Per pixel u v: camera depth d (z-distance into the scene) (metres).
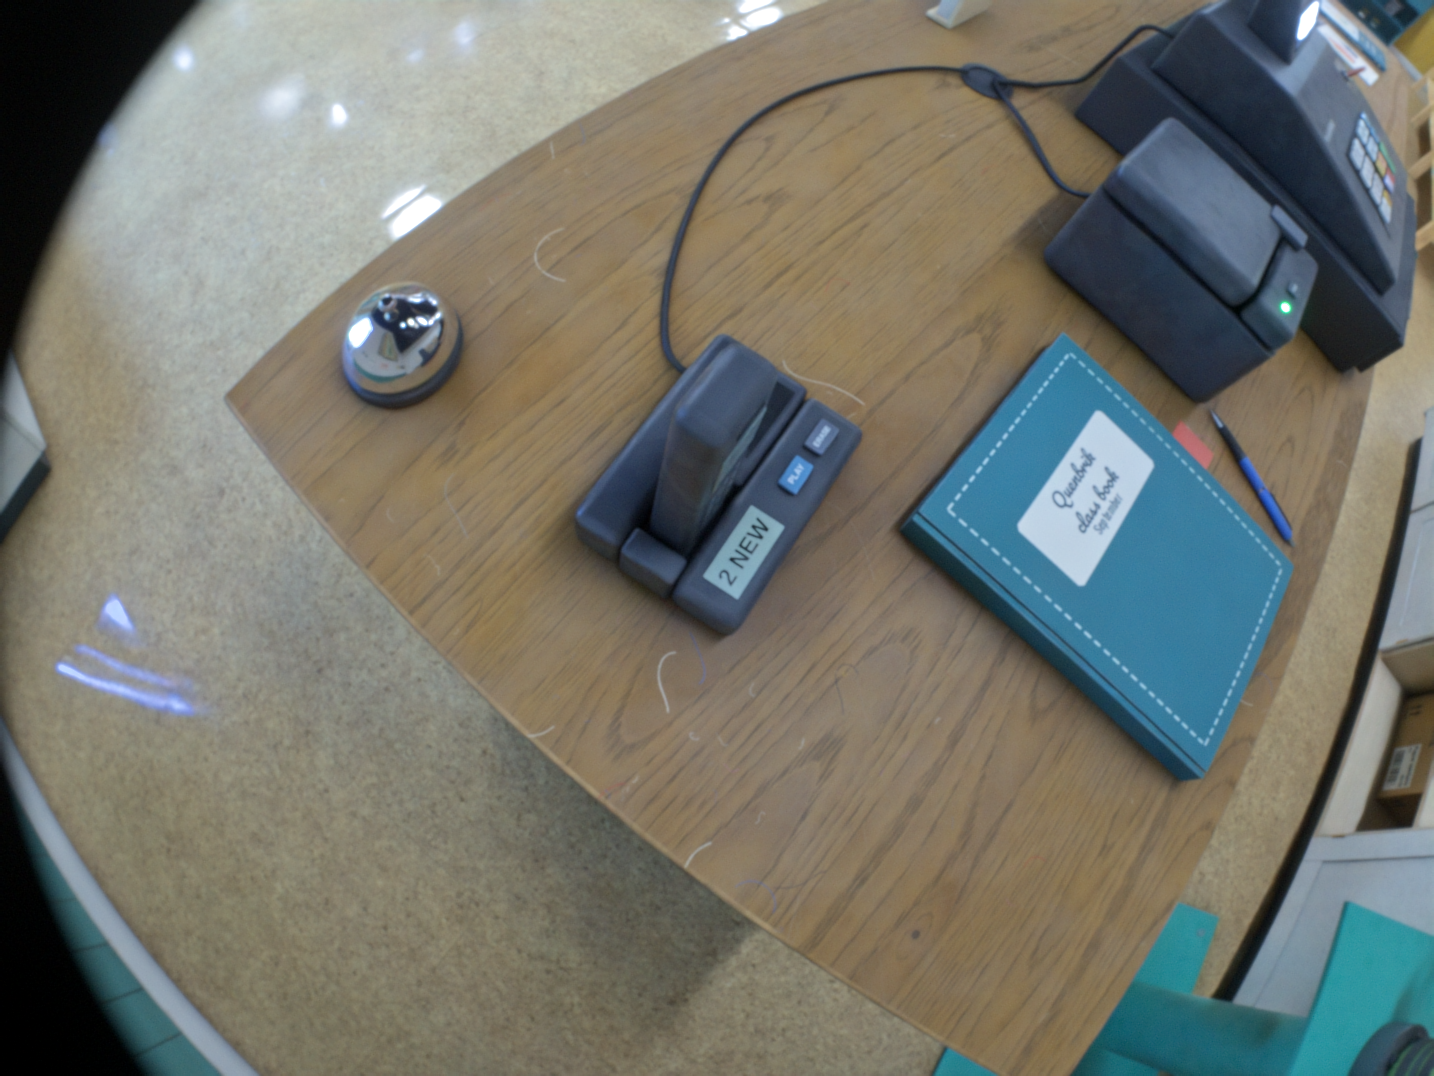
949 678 0.484
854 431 0.473
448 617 0.403
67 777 0.879
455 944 1.110
